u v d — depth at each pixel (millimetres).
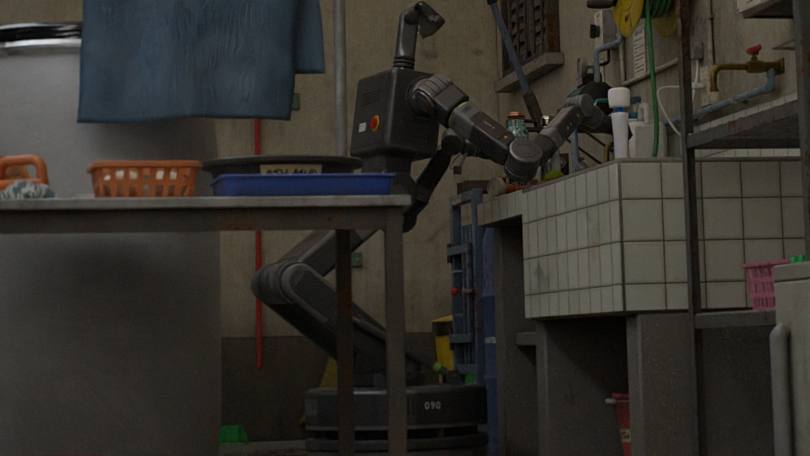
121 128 3517
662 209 4764
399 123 5764
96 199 2922
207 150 3669
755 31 5594
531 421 6037
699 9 6058
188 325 3547
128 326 3459
